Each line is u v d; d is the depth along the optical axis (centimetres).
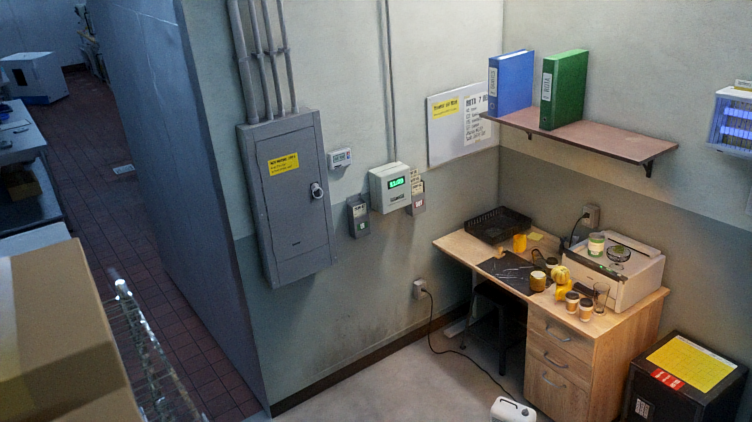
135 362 390.0
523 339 360.1
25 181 597.7
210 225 310.5
